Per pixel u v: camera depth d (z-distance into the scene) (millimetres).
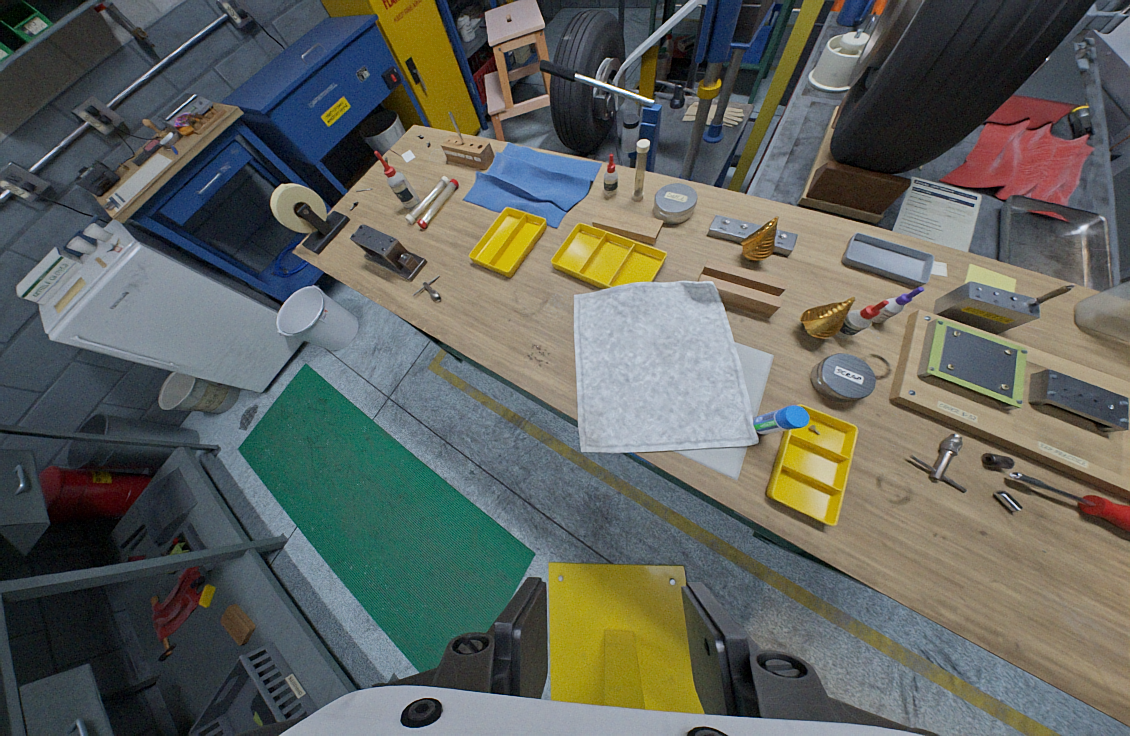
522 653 74
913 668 813
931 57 336
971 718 741
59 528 1325
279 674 988
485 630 1077
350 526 1328
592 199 625
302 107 1308
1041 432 317
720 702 65
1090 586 270
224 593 1146
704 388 431
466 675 58
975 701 752
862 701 811
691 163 1012
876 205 534
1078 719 686
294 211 694
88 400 1402
